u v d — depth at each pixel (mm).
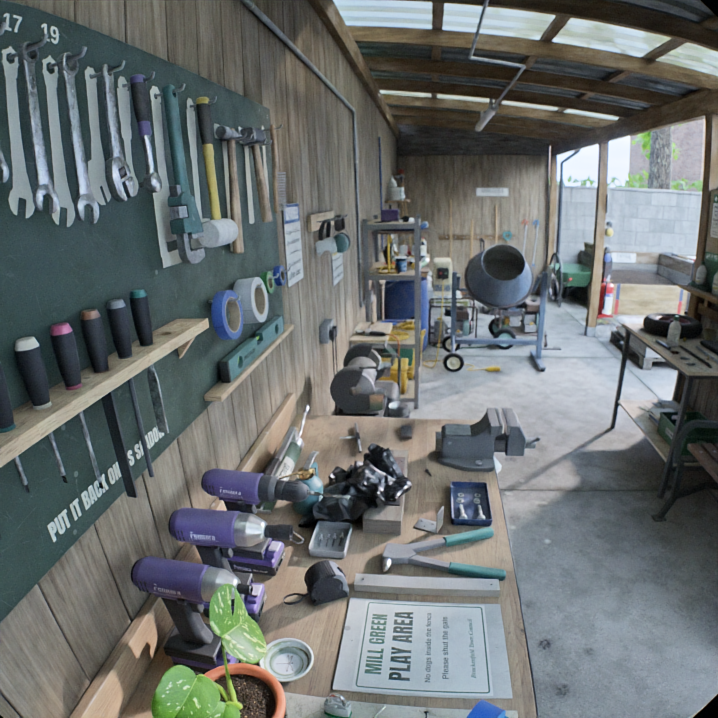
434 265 4471
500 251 4643
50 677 558
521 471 2914
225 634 563
